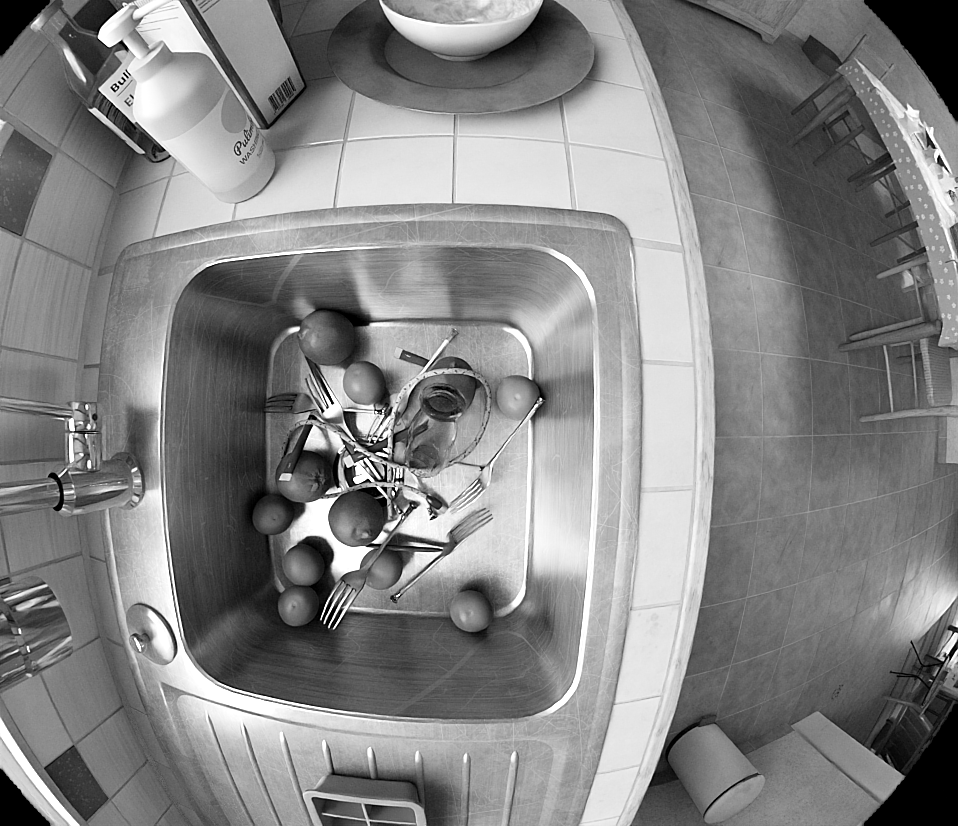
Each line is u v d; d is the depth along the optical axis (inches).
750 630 44.87
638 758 9.93
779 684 44.26
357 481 16.90
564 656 11.30
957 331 19.24
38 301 7.98
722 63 48.89
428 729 9.96
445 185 10.69
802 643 44.55
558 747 10.01
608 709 9.90
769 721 43.89
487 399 16.39
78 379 10.37
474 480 17.01
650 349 10.49
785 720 43.78
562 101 10.87
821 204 47.58
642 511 10.32
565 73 9.95
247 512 15.30
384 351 17.24
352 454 15.71
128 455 10.11
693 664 44.77
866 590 44.70
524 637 14.38
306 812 9.91
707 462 10.35
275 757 10.12
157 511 10.24
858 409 46.09
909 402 46.08
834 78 30.76
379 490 16.18
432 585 16.84
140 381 10.40
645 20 49.25
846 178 47.99
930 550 44.57
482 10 9.98
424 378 15.23
